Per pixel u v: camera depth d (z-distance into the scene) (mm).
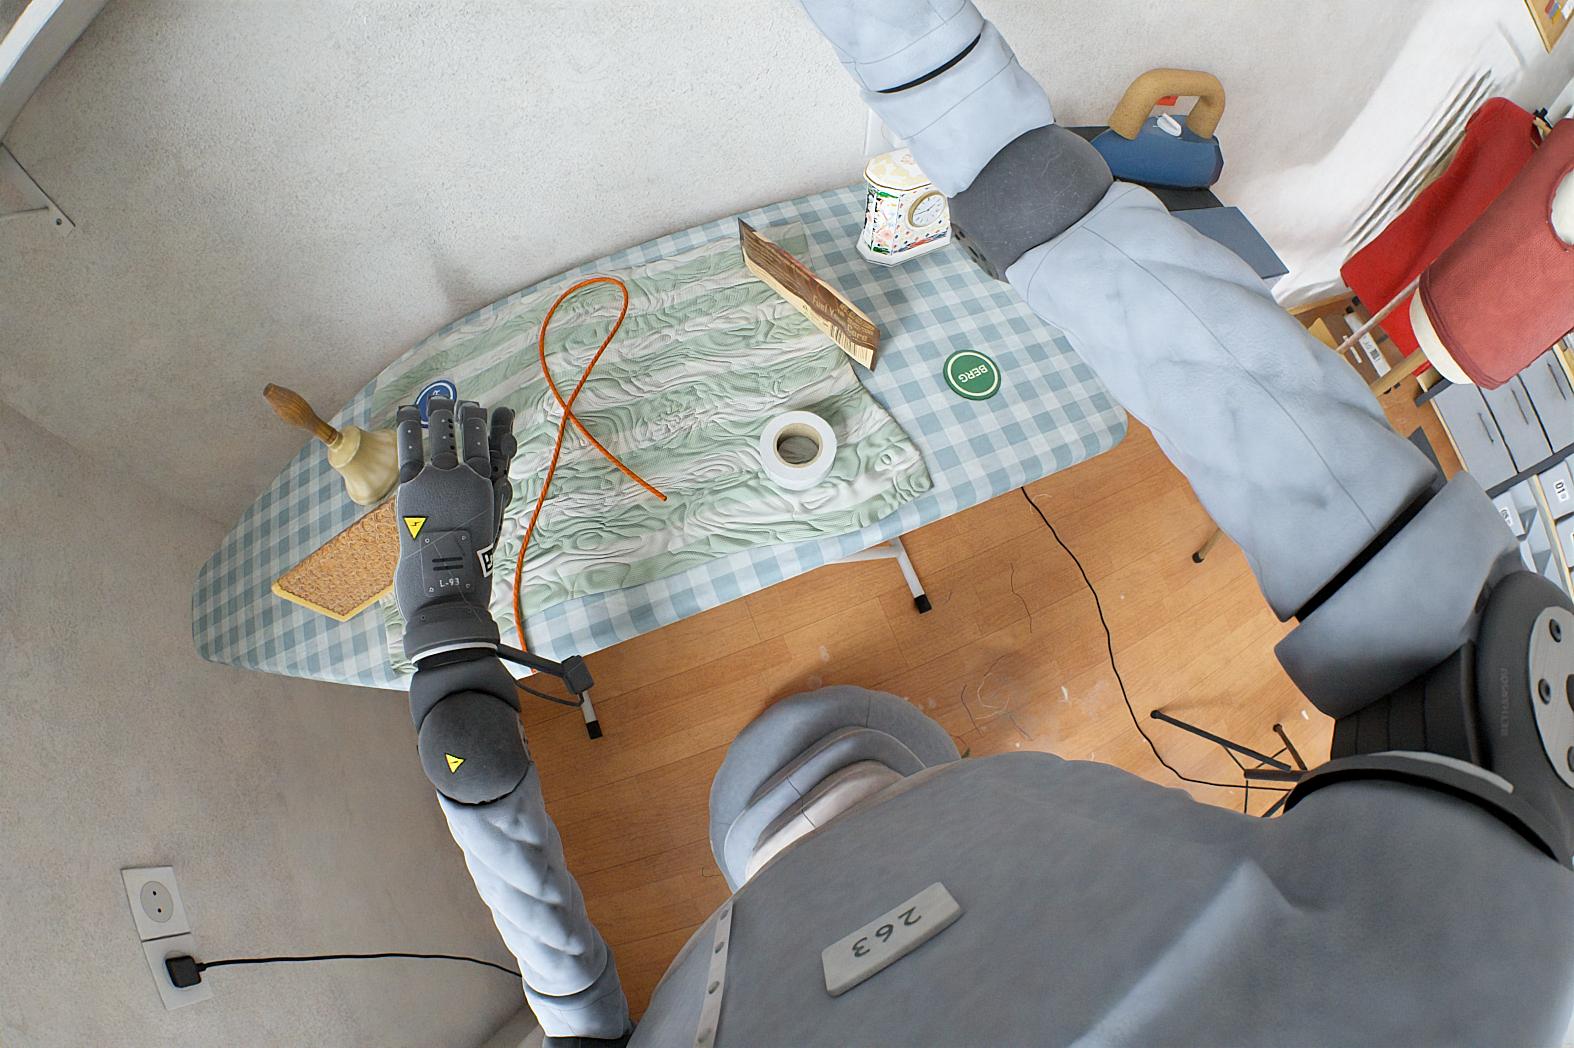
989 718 1251
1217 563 1372
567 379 490
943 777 390
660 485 457
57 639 237
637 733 1234
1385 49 442
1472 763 74
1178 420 183
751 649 1300
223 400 443
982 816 281
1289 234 1088
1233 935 88
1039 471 469
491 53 317
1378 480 123
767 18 387
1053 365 501
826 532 445
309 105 260
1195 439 179
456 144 378
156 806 318
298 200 326
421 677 286
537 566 434
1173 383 181
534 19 307
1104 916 122
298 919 463
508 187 449
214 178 247
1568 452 826
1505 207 324
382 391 488
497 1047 618
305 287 408
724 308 515
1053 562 1372
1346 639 127
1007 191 227
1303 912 89
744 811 796
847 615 1328
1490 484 1281
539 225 509
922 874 252
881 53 187
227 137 227
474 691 307
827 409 480
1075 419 483
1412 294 1017
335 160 319
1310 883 97
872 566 1365
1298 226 1057
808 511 450
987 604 1337
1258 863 127
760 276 513
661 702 1258
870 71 200
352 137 311
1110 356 211
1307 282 1467
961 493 458
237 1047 233
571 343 503
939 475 463
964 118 205
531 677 1267
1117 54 502
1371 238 1263
